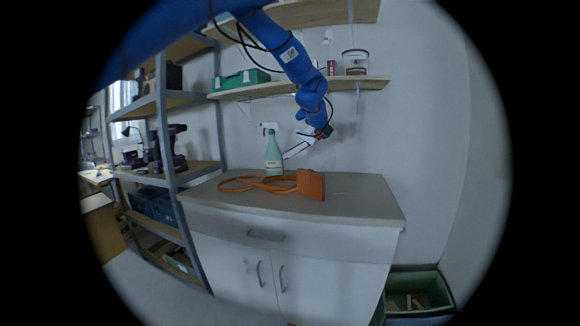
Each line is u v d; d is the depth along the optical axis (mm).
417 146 793
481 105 551
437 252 876
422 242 895
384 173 878
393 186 879
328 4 574
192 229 746
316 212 527
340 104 859
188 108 1139
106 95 855
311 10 627
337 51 791
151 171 924
